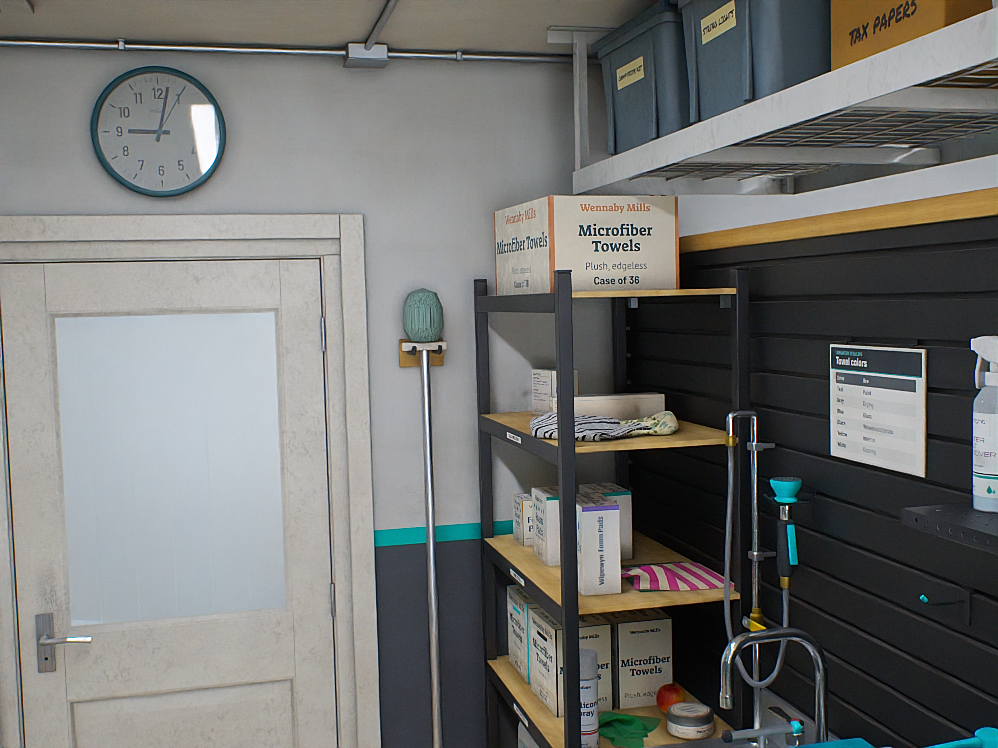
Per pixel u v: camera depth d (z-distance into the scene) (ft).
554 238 8.254
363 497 9.772
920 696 6.105
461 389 9.987
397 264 9.777
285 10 8.200
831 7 5.944
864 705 6.655
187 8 8.078
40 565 9.240
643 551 9.282
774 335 7.647
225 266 9.467
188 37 8.939
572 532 7.549
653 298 9.641
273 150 9.457
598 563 7.936
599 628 8.665
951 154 7.501
